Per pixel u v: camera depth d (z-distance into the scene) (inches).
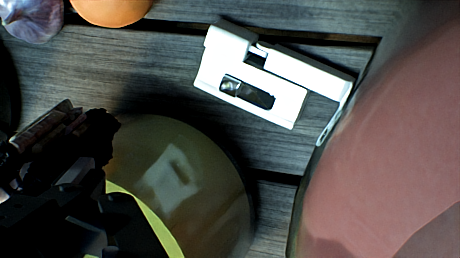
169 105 19.96
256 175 20.13
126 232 7.17
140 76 19.96
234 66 17.78
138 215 7.67
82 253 8.55
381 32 16.92
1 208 7.17
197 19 18.61
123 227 7.30
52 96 21.40
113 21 17.75
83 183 9.26
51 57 20.87
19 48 21.19
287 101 17.66
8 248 6.73
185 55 19.17
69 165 9.54
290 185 19.50
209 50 17.92
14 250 6.69
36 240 7.54
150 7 18.15
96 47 20.15
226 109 19.32
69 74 20.86
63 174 9.12
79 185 8.59
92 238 8.16
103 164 11.21
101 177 9.55
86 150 10.48
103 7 17.38
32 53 21.07
